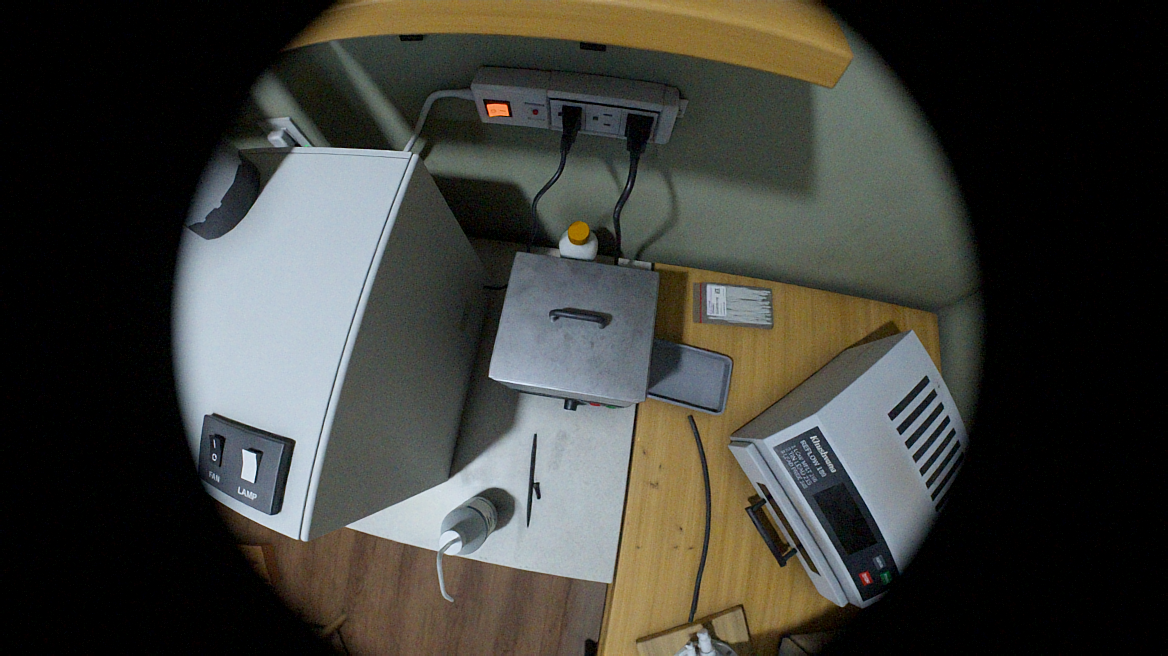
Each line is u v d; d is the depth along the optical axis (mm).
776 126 352
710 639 463
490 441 585
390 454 366
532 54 320
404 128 441
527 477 570
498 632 1243
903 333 478
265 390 269
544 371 413
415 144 470
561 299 437
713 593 523
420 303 389
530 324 428
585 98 327
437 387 472
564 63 326
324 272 297
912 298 647
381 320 318
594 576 531
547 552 540
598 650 1034
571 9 115
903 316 649
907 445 421
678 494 565
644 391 408
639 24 117
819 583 475
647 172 462
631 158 332
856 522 411
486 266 667
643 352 420
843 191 420
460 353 541
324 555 1300
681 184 474
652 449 583
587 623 1257
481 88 331
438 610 1260
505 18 121
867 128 322
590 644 1201
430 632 1235
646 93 326
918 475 410
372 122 434
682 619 512
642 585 527
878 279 609
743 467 541
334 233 307
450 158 492
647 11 112
